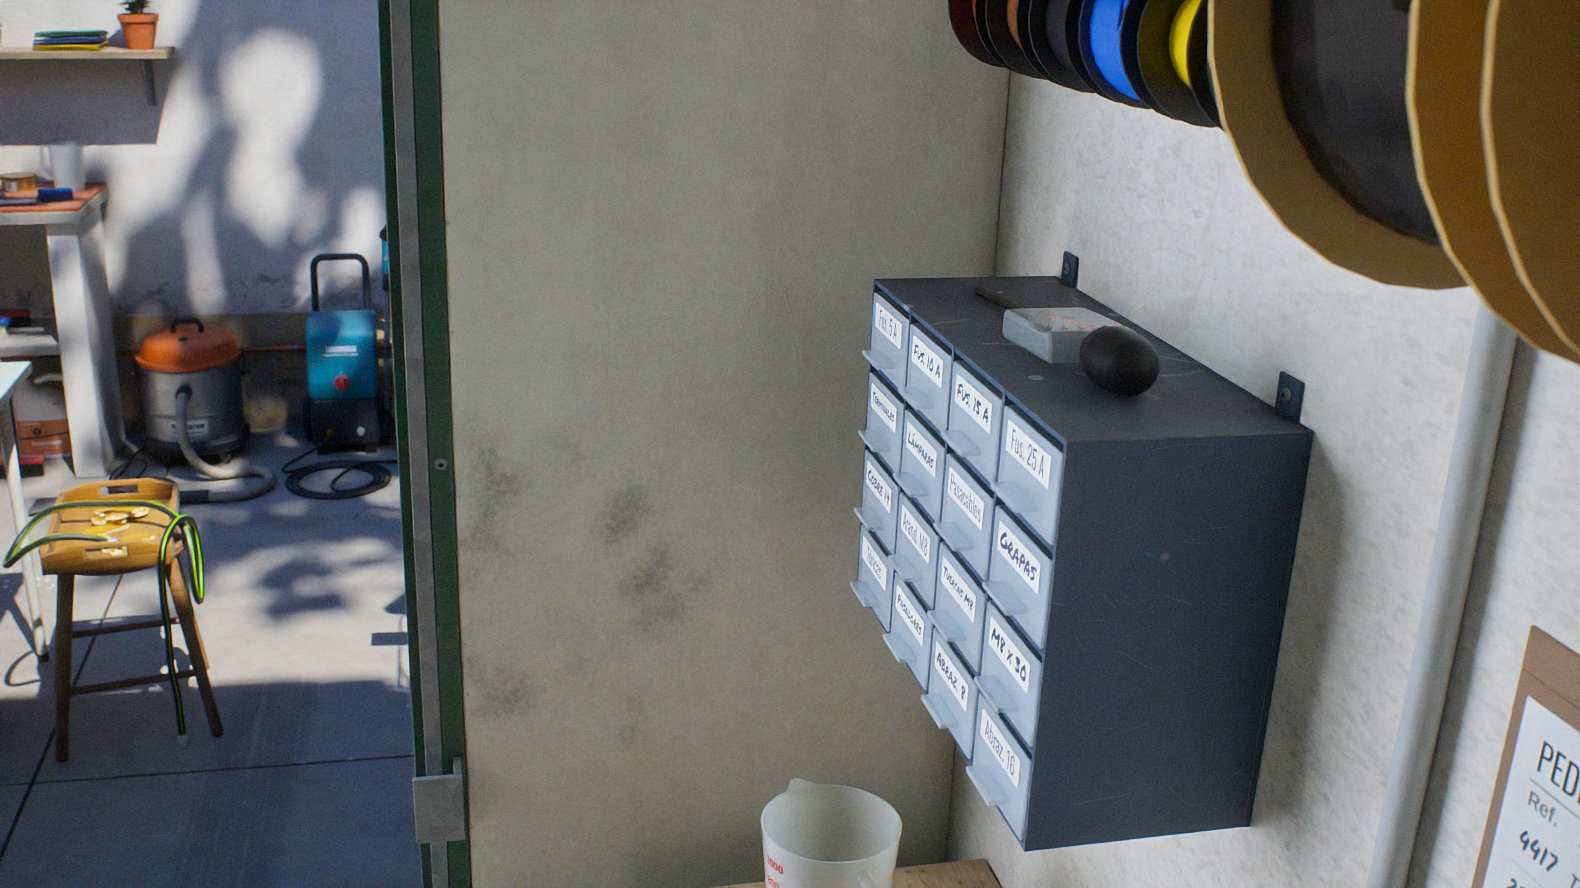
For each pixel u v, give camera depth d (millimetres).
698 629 1467
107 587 4069
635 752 1497
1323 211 553
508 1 1240
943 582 1090
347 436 5084
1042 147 1291
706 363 1380
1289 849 946
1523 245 401
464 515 1378
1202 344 1033
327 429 5061
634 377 1370
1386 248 564
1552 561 707
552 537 1403
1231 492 903
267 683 3605
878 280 1233
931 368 1097
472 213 1291
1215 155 1004
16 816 3044
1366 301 845
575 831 1511
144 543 3144
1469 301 759
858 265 1381
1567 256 405
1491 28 379
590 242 1321
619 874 1539
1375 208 529
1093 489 881
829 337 1398
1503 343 713
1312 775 917
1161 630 924
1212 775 970
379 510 4655
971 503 1025
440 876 1495
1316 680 910
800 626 1490
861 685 1527
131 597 4017
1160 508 896
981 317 1131
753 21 1289
